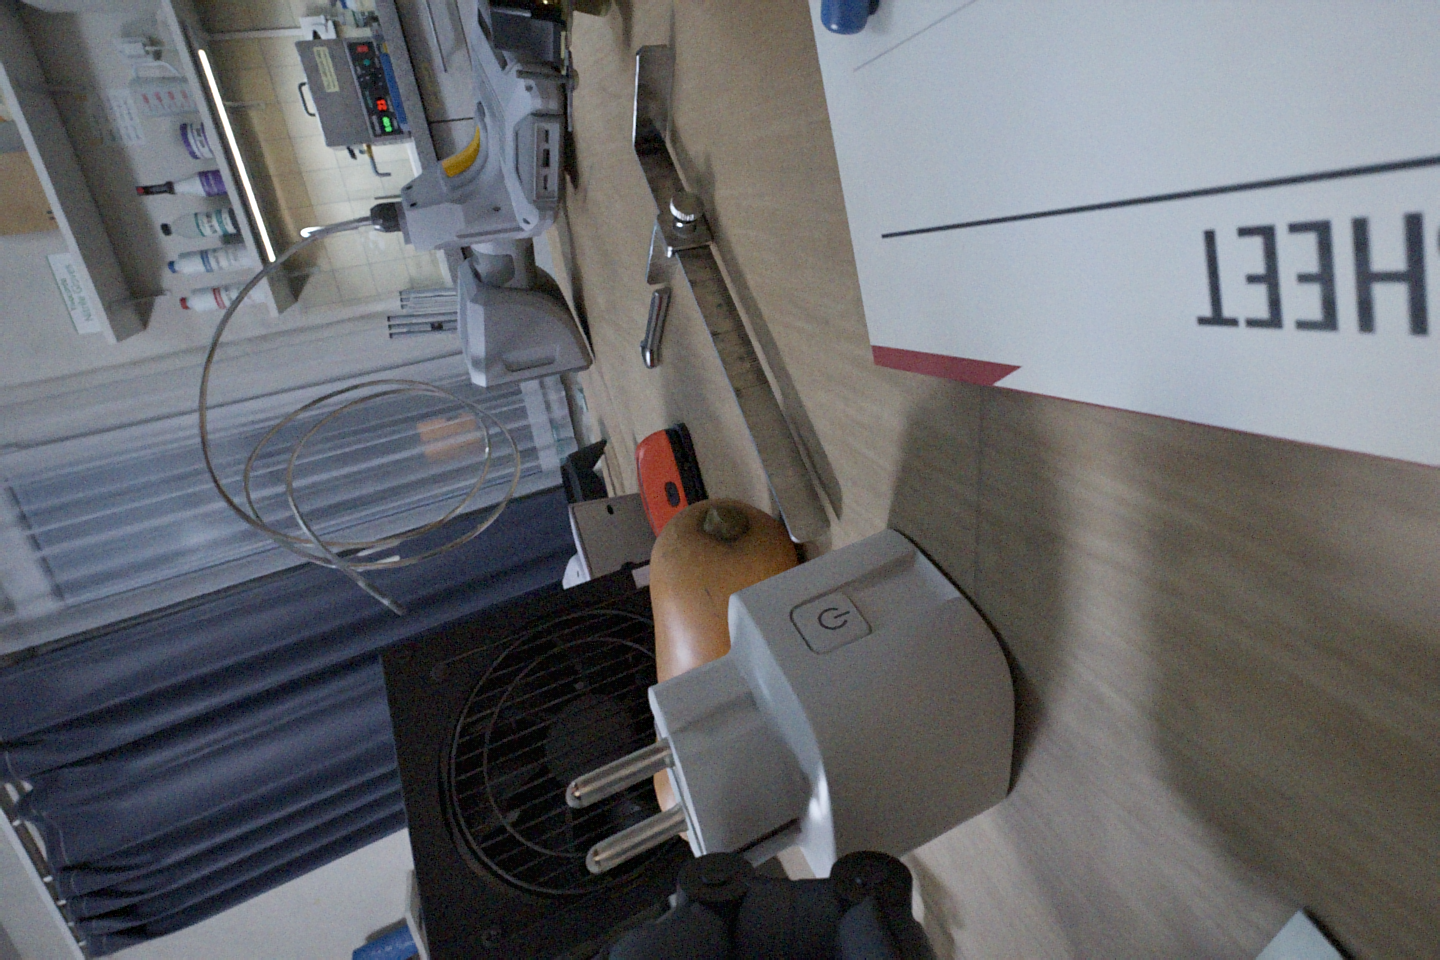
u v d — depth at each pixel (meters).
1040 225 0.096
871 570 0.160
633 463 0.564
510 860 0.325
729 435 0.292
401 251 2.431
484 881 0.308
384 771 2.576
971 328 0.115
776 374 0.225
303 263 2.321
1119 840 0.127
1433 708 0.074
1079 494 0.114
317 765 2.551
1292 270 0.068
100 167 2.081
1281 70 0.065
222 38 2.128
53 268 1.951
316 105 1.996
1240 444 0.087
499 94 0.452
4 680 2.116
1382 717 0.079
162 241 2.169
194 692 2.300
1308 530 0.082
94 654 2.199
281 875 2.496
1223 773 0.102
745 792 0.133
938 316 0.123
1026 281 0.101
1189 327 0.079
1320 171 0.064
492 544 2.667
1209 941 0.112
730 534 0.227
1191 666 0.102
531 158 0.439
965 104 0.104
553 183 0.456
